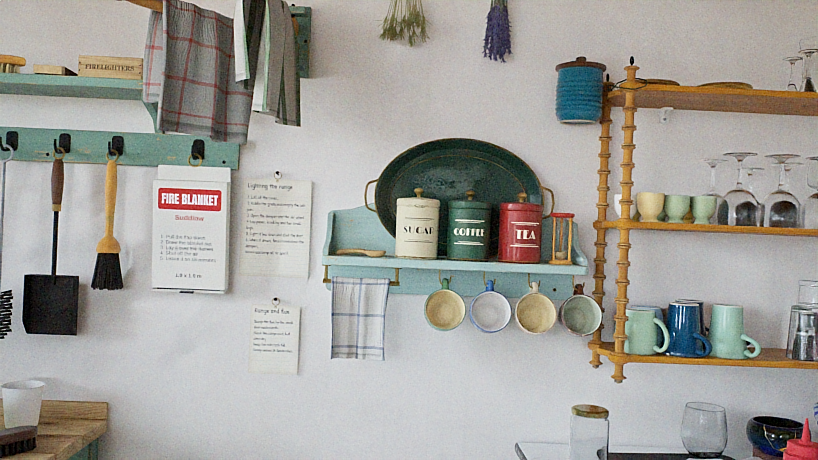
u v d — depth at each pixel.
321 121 1.536
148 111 1.460
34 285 1.480
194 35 1.274
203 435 1.528
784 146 1.562
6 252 1.517
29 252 1.518
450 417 1.544
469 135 1.545
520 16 1.547
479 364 1.545
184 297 1.527
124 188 1.523
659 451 1.513
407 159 1.521
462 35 1.544
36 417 1.434
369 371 1.539
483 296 1.462
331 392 1.536
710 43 1.558
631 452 1.498
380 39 1.539
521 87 1.547
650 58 1.554
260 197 1.524
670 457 1.460
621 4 1.552
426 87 1.542
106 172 1.473
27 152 1.501
